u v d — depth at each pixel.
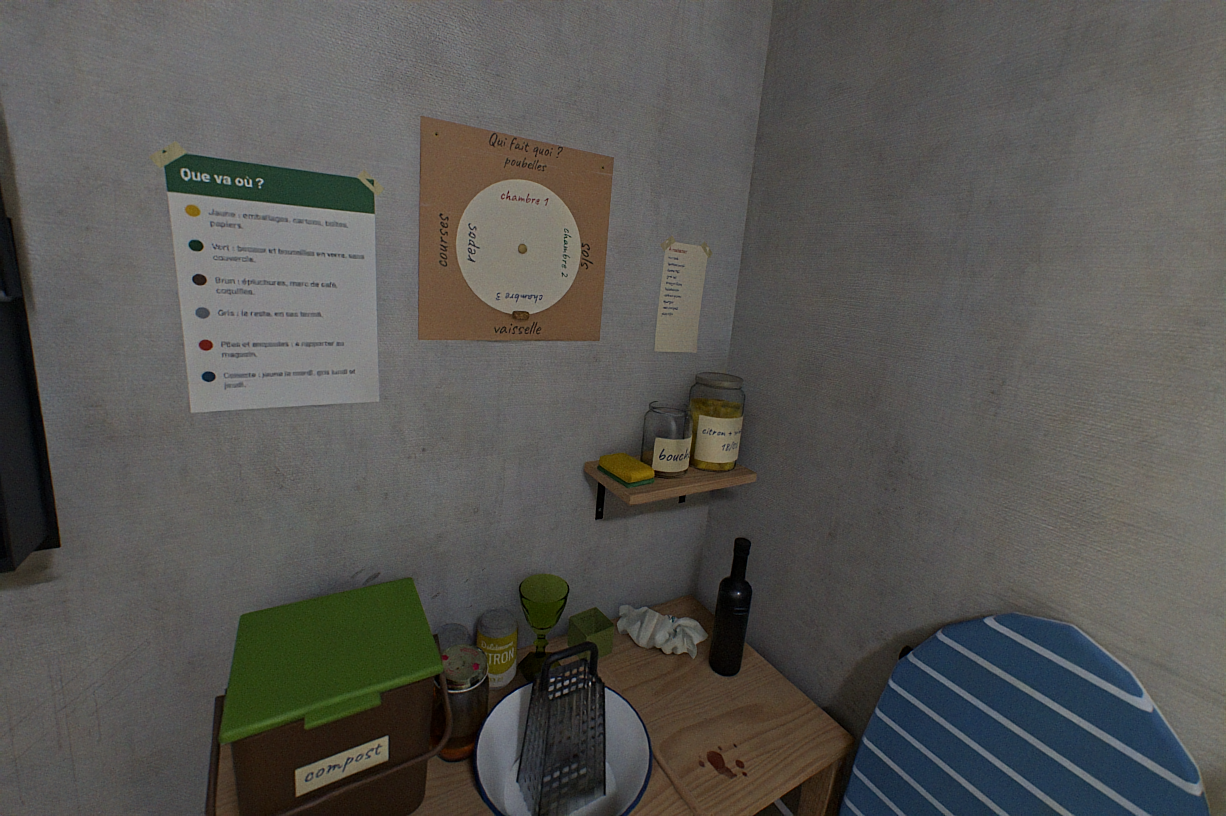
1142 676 0.546
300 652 0.597
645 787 0.614
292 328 0.654
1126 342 0.545
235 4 0.563
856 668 0.827
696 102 0.886
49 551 0.585
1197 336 0.504
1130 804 0.521
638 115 0.836
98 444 0.585
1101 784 0.538
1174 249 0.514
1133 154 0.537
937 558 0.714
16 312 0.528
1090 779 0.545
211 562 0.666
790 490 0.930
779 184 0.926
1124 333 0.546
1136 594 0.547
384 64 0.644
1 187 0.508
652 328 0.943
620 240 0.870
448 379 0.772
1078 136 0.572
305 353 0.667
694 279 0.966
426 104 0.677
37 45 0.501
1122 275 0.546
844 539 0.838
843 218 0.820
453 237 0.728
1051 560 0.606
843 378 0.830
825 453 0.864
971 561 0.678
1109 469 0.560
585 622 0.961
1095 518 0.571
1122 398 0.549
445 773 0.689
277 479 0.684
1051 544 0.605
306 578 0.730
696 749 0.754
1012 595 0.640
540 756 0.621
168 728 0.684
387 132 0.661
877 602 0.793
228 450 0.648
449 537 0.828
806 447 0.897
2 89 0.496
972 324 0.667
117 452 0.594
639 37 0.808
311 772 0.550
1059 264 0.589
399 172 0.678
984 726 0.623
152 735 0.676
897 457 0.758
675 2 0.826
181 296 0.592
